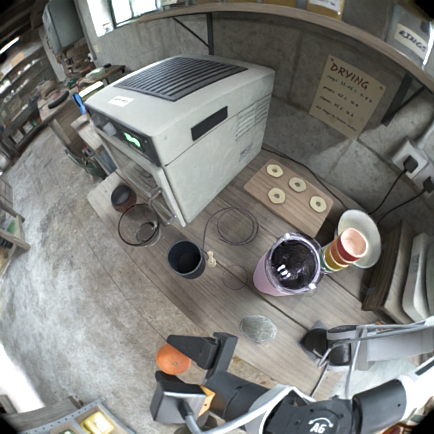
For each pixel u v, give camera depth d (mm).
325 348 261
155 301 1132
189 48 516
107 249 1318
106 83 1164
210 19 357
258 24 310
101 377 815
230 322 391
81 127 706
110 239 1359
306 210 504
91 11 454
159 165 280
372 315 346
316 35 246
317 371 301
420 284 208
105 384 788
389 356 127
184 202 411
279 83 446
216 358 159
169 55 597
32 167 2000
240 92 311
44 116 965
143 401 751
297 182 548
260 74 325
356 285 400
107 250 1314
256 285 402
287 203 517
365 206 523
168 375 186
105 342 968
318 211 494
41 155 2115
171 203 376
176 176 328
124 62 799
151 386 825
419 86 135
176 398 94
